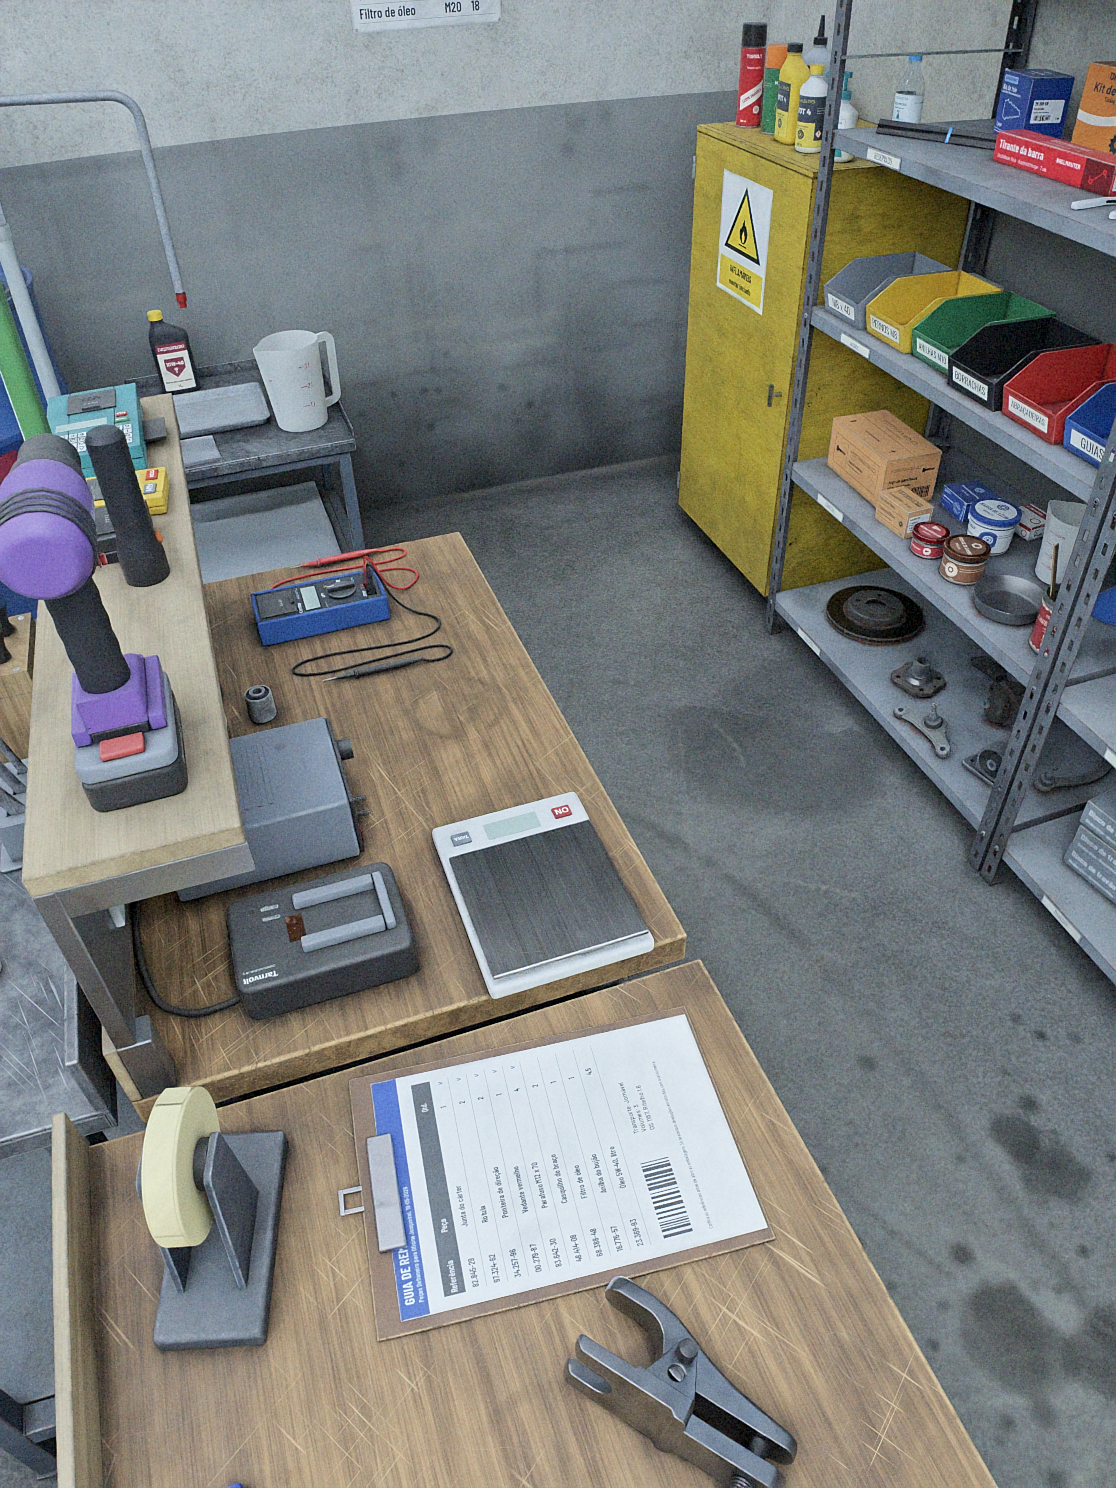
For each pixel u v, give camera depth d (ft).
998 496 7.849
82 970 2.617
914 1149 5.889
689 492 10.891
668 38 9.649
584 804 3.917
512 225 10.283
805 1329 2.502
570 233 10.528
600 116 9.902
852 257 7.929
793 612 9.318
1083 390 6.415
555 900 3.427
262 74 8.739
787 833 7.808
